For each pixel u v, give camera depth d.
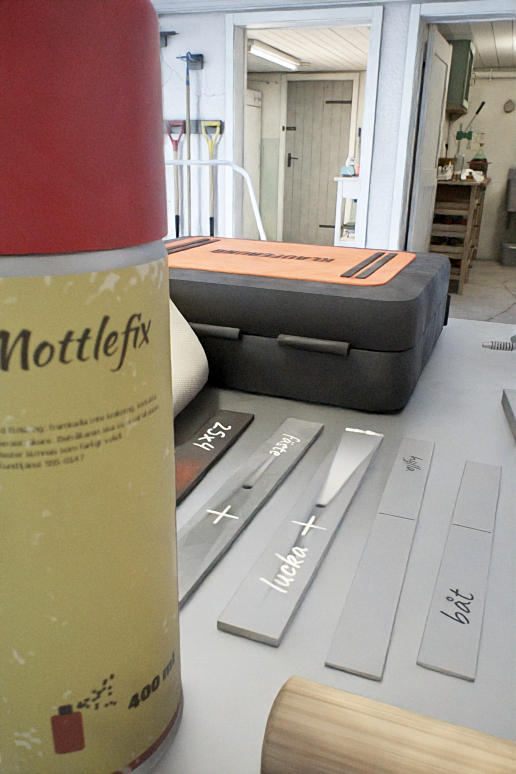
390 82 3.802
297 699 0.177
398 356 0.418
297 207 7.478
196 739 0.192
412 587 0.262
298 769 0.164
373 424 0.419
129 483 0.148
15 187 0.115
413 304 0.414
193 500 0.323
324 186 7.287
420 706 0.206
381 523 0.303
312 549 0.279
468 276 5.705
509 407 0.426
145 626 0.165
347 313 0.417
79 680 0.157
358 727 0.169
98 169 0.122
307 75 6.945
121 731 0.169
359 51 5.511
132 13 0.121
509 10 3.459
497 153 6.555
